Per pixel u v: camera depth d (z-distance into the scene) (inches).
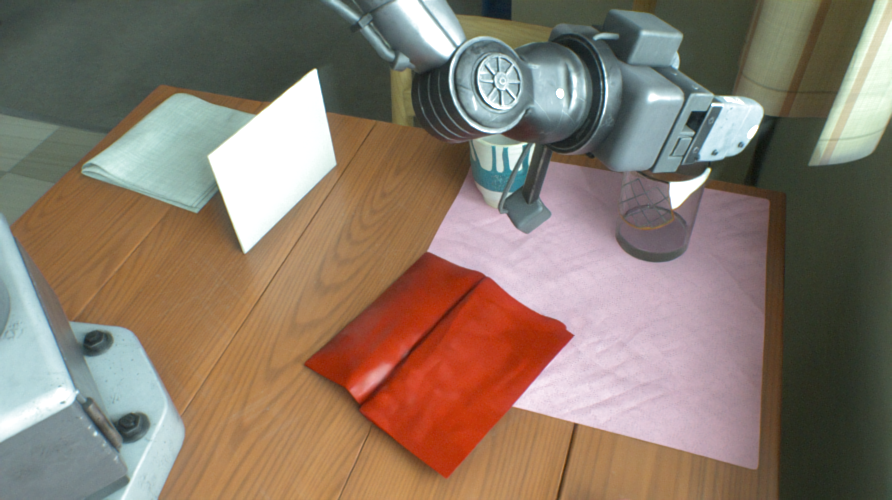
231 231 30.05
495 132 14.44
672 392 23.78
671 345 25.09
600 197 30.50
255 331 26.33
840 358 29.03
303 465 22.56
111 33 101.03
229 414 23.95
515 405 23.69
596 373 24.42
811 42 20.91
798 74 21.70
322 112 30.50
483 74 13.92
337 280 27.89
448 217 30.04
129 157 33.17
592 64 15.53
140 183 32.14
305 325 26.42
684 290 26.78
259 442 23.18
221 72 92.78
